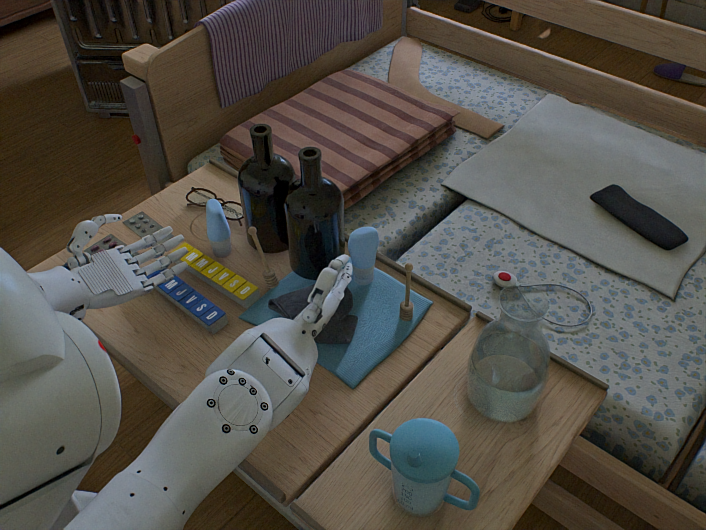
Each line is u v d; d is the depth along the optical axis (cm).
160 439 63.8
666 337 126.9
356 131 162.4
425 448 74.4
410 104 170.7
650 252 142.4
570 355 124.1
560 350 125.0
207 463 63.3
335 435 87.9
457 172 162.4
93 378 38.0
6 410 33.9
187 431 63.8
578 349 125.1
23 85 300.6
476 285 136.9
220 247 109.7
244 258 111.4
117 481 60.5
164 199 122.5
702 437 127.8
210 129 174.7
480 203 154.4
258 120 166.1
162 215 119.3
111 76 265.3
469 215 152.2
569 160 165.5
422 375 94.5
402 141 159.0
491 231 147.9
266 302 104.0
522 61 197.2
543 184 159.0
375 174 155.1
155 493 59.7
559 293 134.9
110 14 248.2
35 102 290.4
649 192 156.5
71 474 38.9
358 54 207.7
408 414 90.0
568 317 130.6
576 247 143.6
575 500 129.2
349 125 164.1
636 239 145.3
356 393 92.5
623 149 168.5
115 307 104.1
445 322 101.2
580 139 171.8
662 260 140.6
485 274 139.0
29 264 220.2
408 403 91.2
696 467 110.4
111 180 251.3
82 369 37.7
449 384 93.4
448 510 80.6
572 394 92.0
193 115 168.1
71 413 36.7
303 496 82.0
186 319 102.2
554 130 174.7
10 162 259.9
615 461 115.1
